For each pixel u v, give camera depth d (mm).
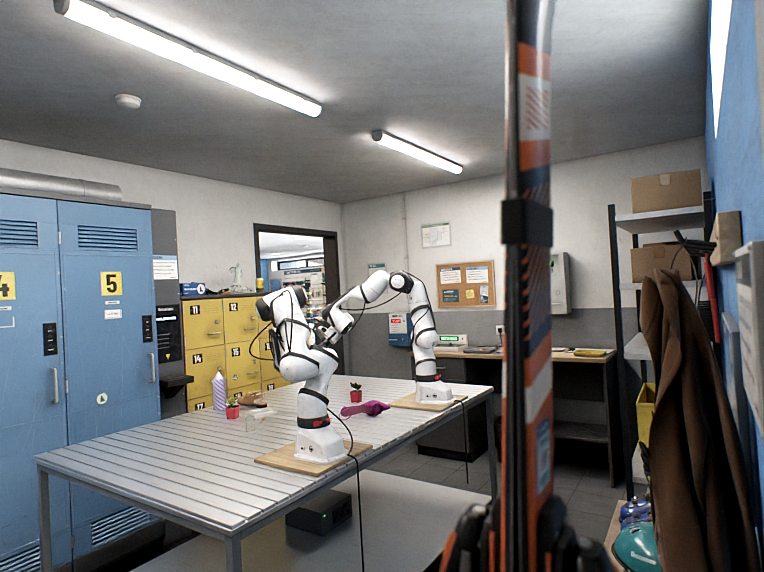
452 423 4078
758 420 598
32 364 2340
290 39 1841
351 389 3001
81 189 2819
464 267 4512
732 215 939
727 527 1031
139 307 2791
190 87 2210
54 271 2439
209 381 3263
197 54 1857
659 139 3520
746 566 1017
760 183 630
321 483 1605
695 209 2193
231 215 4070
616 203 3805
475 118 2835
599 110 2828
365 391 2929
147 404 2801
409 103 2545
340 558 2303
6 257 2277
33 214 2378
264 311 1945
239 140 2992
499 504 457
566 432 3702
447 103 2576
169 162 3387
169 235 3076
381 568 2203
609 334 3852
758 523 1063
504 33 1889
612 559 1790
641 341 2752
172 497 1520
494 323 4380
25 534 2284
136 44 1705
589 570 412
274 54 1949
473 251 4479
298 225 4745
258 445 1993
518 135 411
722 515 1016
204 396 3226
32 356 2341
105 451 2042
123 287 2721
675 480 1047
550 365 476
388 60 2054
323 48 1922
